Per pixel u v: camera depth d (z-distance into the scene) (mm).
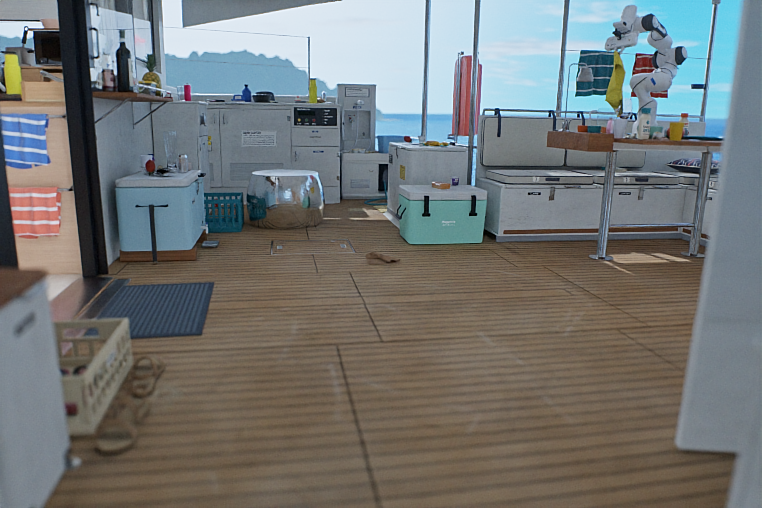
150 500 1204
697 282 2976
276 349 2024
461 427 1527
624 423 1554
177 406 1607
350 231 4173
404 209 3773
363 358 1962
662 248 3792
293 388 1733
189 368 1854
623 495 1247
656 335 2213
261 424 1524
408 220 3725
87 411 1425
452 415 1590
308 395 1691
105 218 3055
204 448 1405
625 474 1323
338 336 2157
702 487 1272
